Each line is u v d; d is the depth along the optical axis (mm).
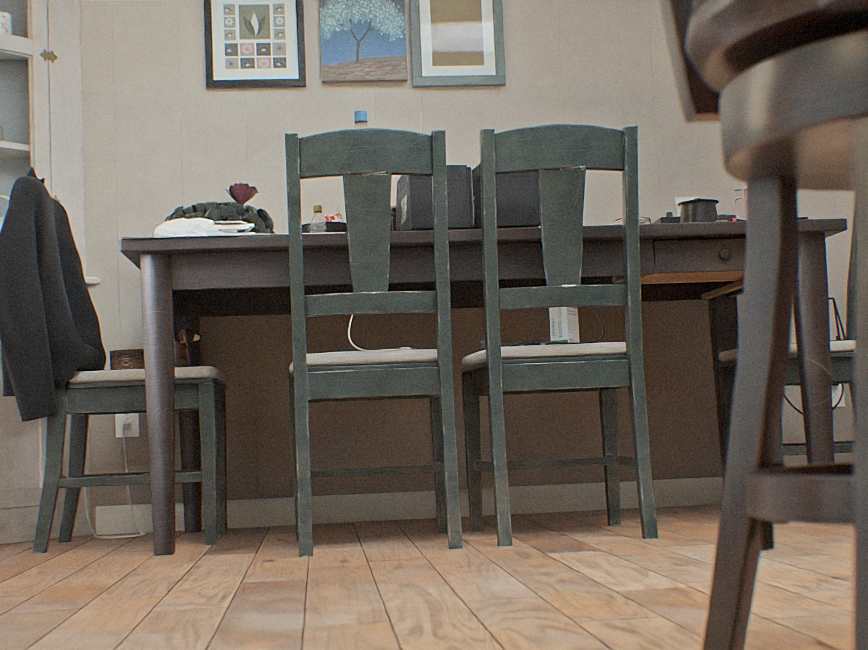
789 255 1192
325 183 4235
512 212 3340
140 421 4124
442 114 4287
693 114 1245
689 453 4272
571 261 3186
